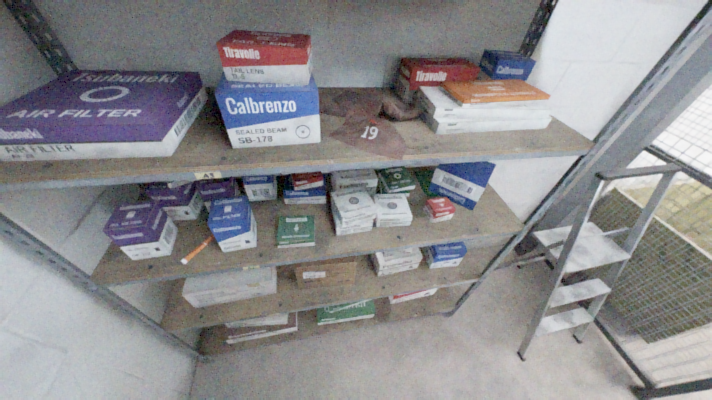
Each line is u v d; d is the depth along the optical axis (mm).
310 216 885
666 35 1002
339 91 840
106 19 649
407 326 1556
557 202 1767
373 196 965
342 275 1103
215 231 720
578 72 1046
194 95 641
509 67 788
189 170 505
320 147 588
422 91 727
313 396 1273
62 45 668
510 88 724
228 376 1305
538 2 826
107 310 808
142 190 970
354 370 1368
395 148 603
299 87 517
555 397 1346
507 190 1544
